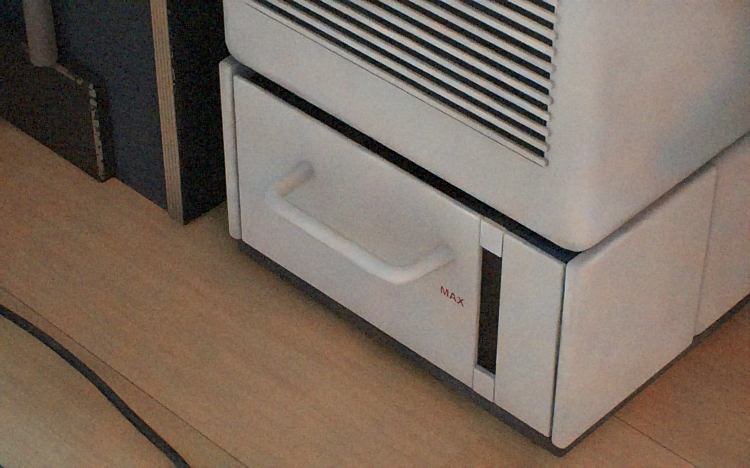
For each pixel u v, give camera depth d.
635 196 1.103
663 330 1.217
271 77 1.220
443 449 1.232
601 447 1.234
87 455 1.227
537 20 1.018
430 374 1.258
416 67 1.109
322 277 1.288
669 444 1.236
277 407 1.260
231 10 1.212
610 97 1.029
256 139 1.265
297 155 1.240
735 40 1.107
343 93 1.171
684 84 1.085
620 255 1.123
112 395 1.260
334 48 1.151
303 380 1.280
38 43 1.381
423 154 1.144
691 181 1.156
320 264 1.282
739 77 1.133
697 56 1.081
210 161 1.385
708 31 1.077
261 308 1.334
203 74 1.336
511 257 1.134
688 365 1.291
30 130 1.474
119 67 1.365
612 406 1.212
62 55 1.414
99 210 1.415
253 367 1.289
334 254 1.265
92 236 1.393
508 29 1.034
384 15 1.103
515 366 1.183
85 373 1.277
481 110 1.084
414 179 1.167
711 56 1.094
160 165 1.390
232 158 1.295
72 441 1.237
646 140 1.082
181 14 1.291
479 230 1.144
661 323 1.210
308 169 1.233
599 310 1.136
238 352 1.300
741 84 1.139
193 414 1.255
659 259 1.165
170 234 1.395
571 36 1.006
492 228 1.133
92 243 1.387
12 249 1.381
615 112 1.040
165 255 1.377
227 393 1.270
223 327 1.319
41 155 1.466
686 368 1.289
